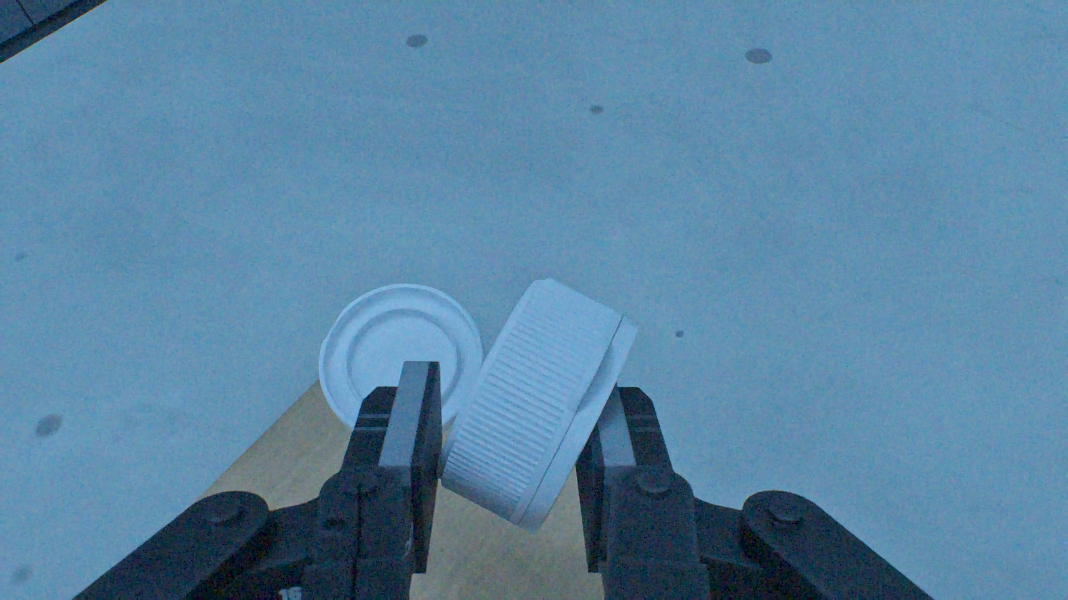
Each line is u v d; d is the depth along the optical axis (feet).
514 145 1.145
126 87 1.299
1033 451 0.809
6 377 0.963
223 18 1.400
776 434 0.842
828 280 0.958
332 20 1.371
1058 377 0.858
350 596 0.307
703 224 1.027
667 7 1.321
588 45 1.274
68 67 1.345
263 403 0.913
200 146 1.195
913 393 0.859
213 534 0.360
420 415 0.457
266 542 0.372
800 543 0.362
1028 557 0.747
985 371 0.869
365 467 0.407
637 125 1.151
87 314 1.013
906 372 0.875
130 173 1.170
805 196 1.043
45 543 0.829
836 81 1.177
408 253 1.035
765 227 1.016
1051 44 1.191
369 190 1.111
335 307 0.990
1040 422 0.828
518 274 1.000
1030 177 1.034
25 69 1.351
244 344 0.966
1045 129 1.085
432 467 0.481
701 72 1.212
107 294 1.031
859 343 0.902
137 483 0.863
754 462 0.825
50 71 1.342
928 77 1.167
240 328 0.981
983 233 0.984
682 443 0.844
